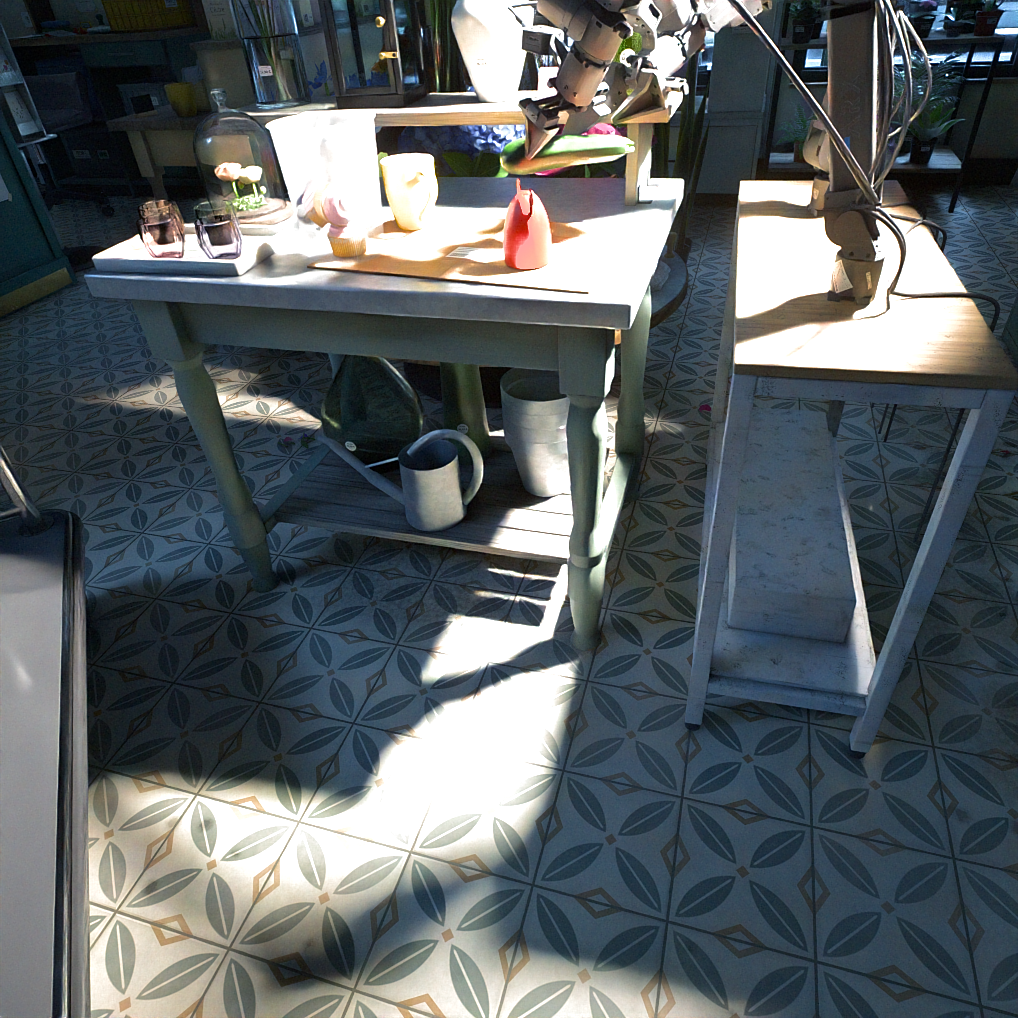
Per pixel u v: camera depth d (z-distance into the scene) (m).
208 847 1.168
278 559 1.734
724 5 1.061
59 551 1.333
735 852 1.111
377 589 1.630
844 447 1.970
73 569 1.308
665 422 2.129
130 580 1.705
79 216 4.496
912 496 1.782
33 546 1.350
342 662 1.463
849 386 0.841
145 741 1.339
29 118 3.357
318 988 0.996
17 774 0.955
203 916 1.082
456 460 1.463
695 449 2.006
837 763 1.220
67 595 1.234
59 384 2.582
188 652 1.511
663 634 1.472
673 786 1.204
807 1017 0.935
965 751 1.223
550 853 1.126
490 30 1.225
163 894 1.111
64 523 1.404
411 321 1.132
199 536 1.825
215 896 1.104
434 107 1.320
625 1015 0.949
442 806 1.200
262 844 1.166
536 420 1.426
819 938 1.008
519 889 1.086
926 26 3.182
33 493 2.028
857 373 0.828
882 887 1.057
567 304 0.975
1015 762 1.202
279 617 1.577
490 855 1.130
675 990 0.968
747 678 1.191
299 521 1.580
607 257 1.080
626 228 1.188
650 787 1.205
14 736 1.005
